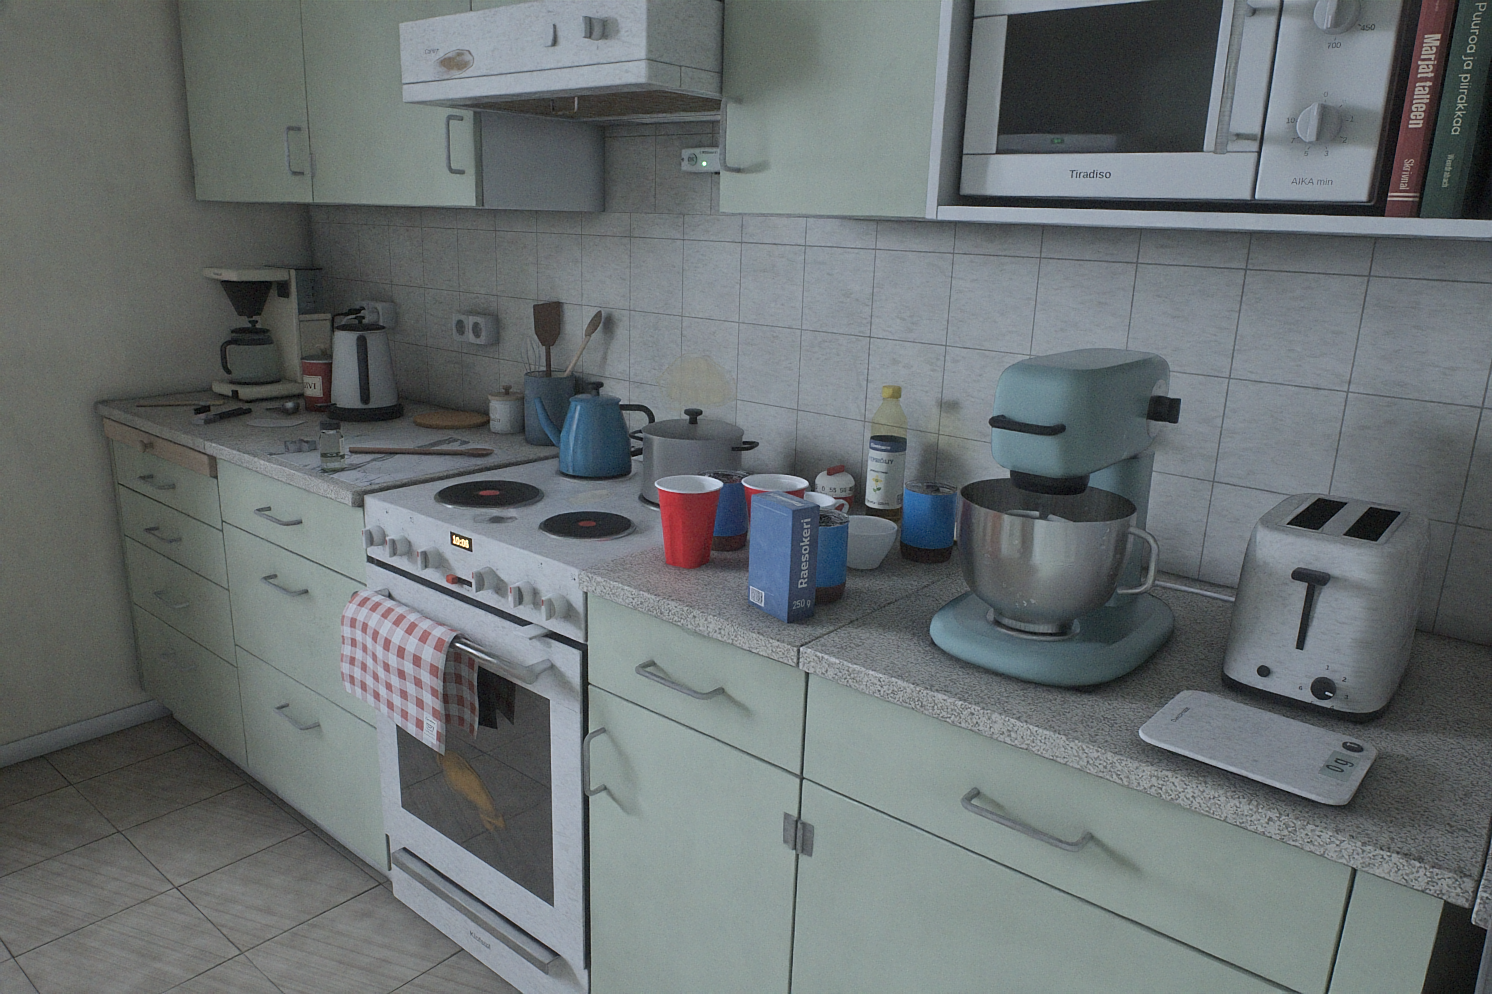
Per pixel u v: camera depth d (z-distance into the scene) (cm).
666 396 216.4
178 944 200.3
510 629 164.1
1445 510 131.3
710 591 142.0
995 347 167.1
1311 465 140.4
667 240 208.2
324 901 214.8
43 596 260.6
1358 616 105.7
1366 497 136.8
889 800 122.5
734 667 134.9
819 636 128.1
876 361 182.0
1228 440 146.8
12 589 254.9
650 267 212.6
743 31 148.1
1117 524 112.4
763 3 145.1
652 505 184.7
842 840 128.4
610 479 202.0
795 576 130.3
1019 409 113.2
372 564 189.0
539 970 179.2
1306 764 96.5
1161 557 156.0
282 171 236.9
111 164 253.5
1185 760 100.3
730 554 158.0
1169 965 103.4
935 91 123.6
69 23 240.8
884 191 138.4
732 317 201.1
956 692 113.6
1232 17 101.3
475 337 247.9
